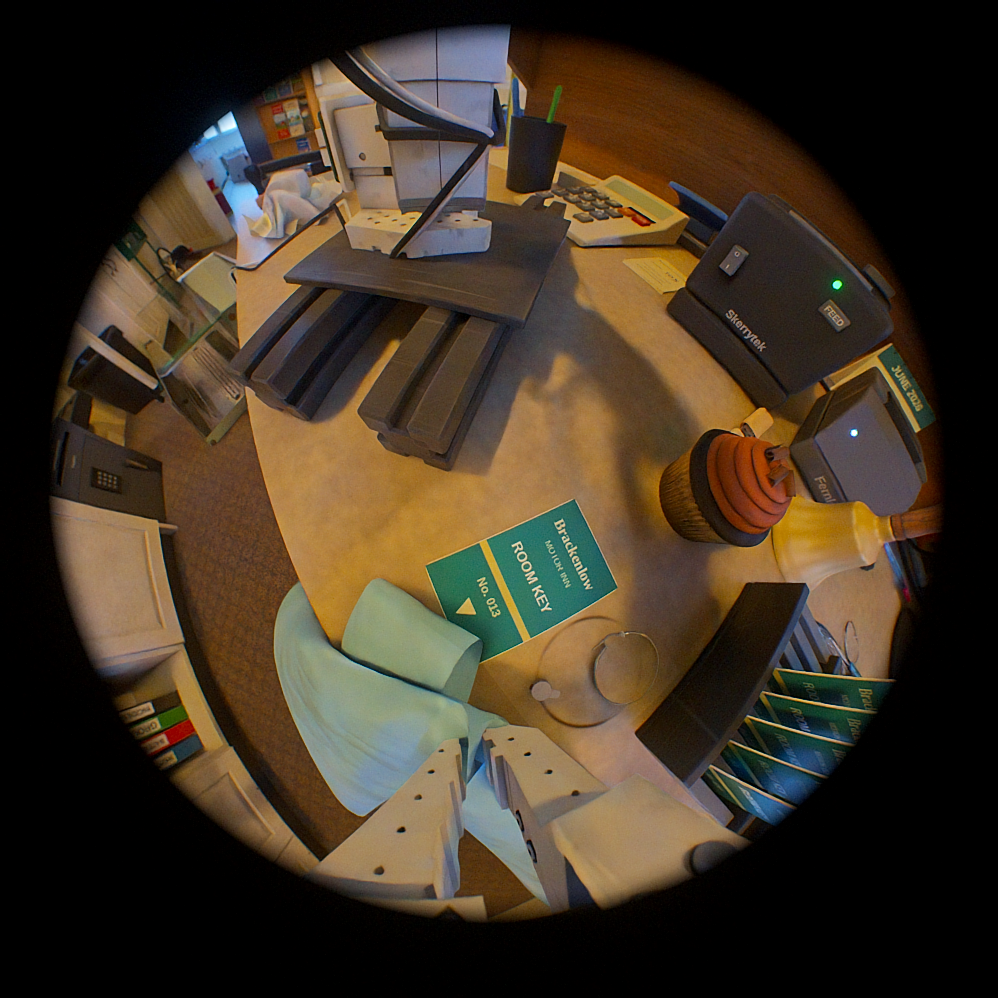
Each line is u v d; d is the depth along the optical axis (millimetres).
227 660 600
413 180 80
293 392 117
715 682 87
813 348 112
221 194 1468
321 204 212
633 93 201
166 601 519
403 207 94
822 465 135
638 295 205
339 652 88
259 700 576
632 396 159
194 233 1268
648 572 122
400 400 97
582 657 106
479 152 69
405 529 119
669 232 240
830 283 82
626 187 249
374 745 63
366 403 94
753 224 100
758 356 152
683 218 225
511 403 147
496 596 112
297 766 514
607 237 221
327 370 129
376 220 112
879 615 121
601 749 90
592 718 96
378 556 113
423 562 115
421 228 102
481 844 481
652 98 190
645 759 88
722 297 150
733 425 164
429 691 70
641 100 203
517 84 153
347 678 75
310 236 204
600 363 166
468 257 124
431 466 130
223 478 812
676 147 231
